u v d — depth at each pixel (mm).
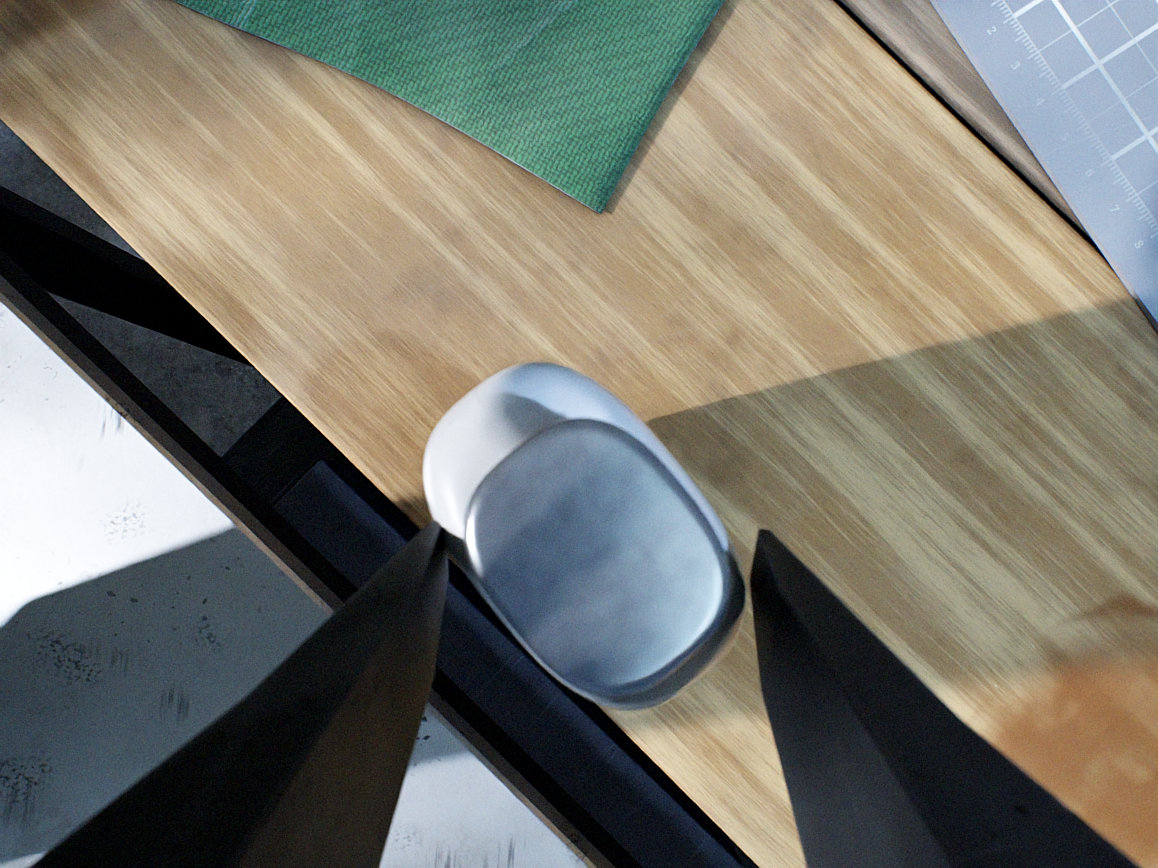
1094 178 231
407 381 226
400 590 95
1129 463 229
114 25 229
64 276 391
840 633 88
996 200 233
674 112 232
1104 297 232
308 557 271
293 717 76
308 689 79
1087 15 234
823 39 234
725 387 228
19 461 242
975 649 225
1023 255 232
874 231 231
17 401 243
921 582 226
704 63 233
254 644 240
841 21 234
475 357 227
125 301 446
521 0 230
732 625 109
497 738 270
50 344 245
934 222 232
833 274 230
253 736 73
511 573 81
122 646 240
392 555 727
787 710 96
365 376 226
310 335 226
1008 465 229
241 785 68
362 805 86
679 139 231
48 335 247
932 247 231
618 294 229
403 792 239
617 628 81
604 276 229
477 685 722
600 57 229
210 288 226
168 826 65
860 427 228
